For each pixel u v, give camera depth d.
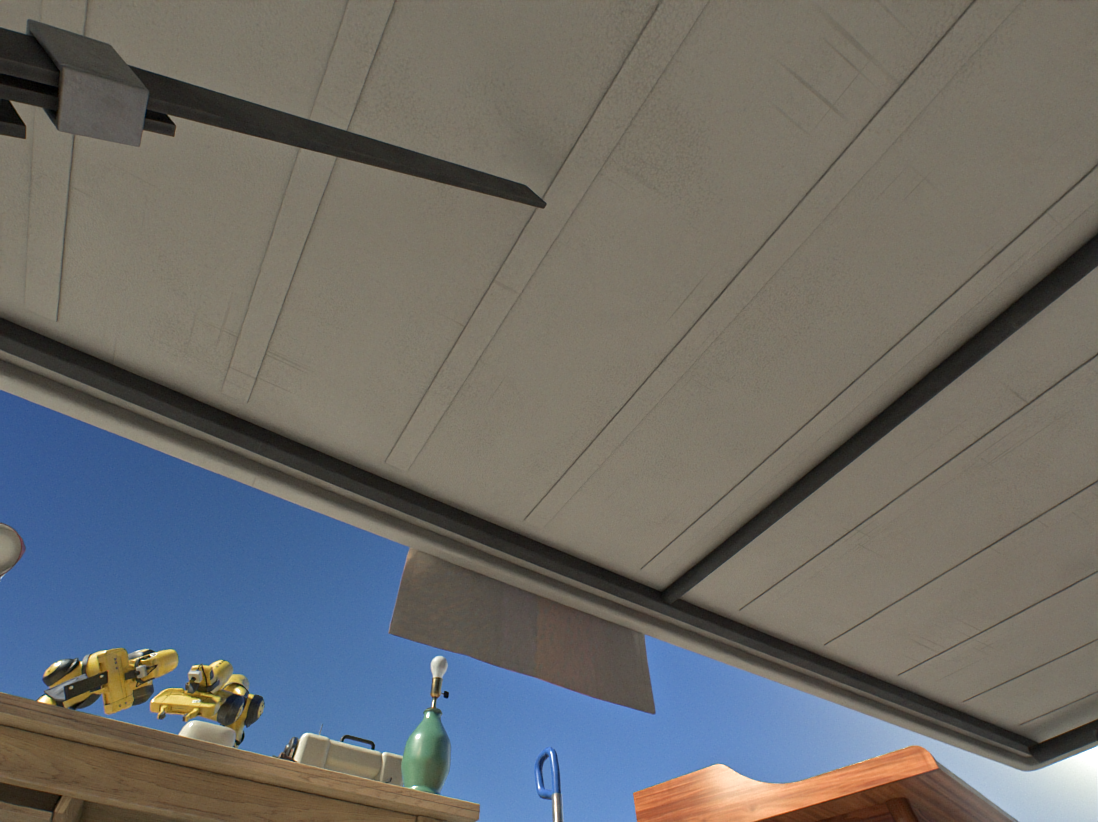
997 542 0.604
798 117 0.355
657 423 0.507
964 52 0.332
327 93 0.347
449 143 0.366
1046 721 0.870
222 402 0.495
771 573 0.638
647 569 0.631
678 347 0.456
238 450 0.529
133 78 0.165
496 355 0.464
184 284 0.427
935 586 0.651
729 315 0.439
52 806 1.183
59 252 0.409
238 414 0.503
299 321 0.446
